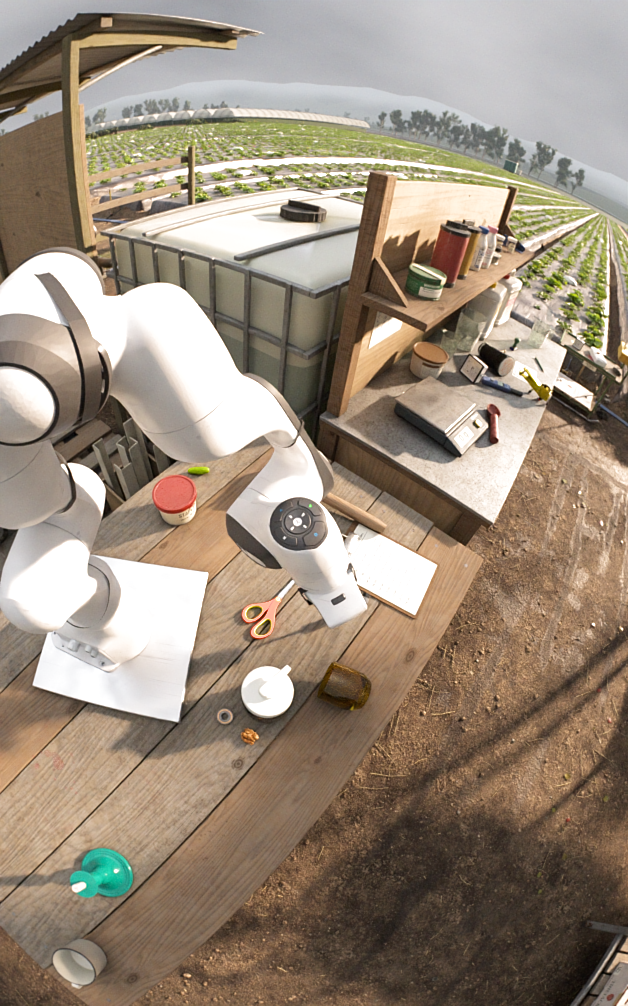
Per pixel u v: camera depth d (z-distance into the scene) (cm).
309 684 77.5
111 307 27.7
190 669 76.5
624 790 126.7
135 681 72.0
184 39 78.8
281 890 105.4
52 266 24.8
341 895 105.5
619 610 185.2
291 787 65.3
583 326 348.2
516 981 75.0
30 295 21.8
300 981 81.5
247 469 107.9
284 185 561.4
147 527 94.3
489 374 142.7
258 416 41.7
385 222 72.4
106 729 66.8
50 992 56.6
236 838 58.5
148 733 67.9
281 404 45.8
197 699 73.3
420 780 133.8
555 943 84.5
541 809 125.2
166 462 159.3
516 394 136.5
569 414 287.7
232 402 36.5
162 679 73.1
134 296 27.9
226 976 80.3
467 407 117.3
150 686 71.9
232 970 82.3
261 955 87.9
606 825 117.3
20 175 118.8
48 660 71.1
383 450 110.3
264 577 90.3
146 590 83.5
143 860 53.2
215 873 53.9
